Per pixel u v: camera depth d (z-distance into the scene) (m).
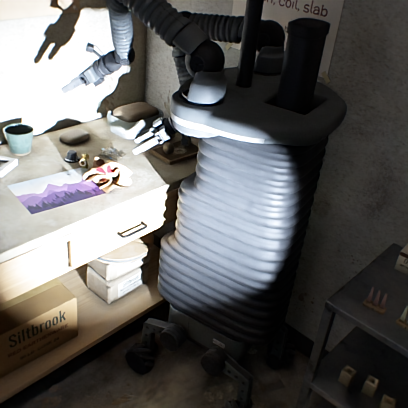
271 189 1.503
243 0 1.939
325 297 2.132
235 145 1.507
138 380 2.121
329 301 1.459
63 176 1.879
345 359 1.707
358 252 1.948
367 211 1.864
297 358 2.301
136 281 2.277
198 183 1.659
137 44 2.354
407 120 1.655
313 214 2.037
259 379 2.183
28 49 1.972
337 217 1.963
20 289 1.615
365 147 1.788
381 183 1.790
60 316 1.930
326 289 2.114
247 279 1.731
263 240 1.632
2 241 1.522
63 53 2.091
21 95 2.032
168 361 2.220
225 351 1.950
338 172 1.896
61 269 1.712
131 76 2.408
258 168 1.494
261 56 1.675
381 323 1.401
